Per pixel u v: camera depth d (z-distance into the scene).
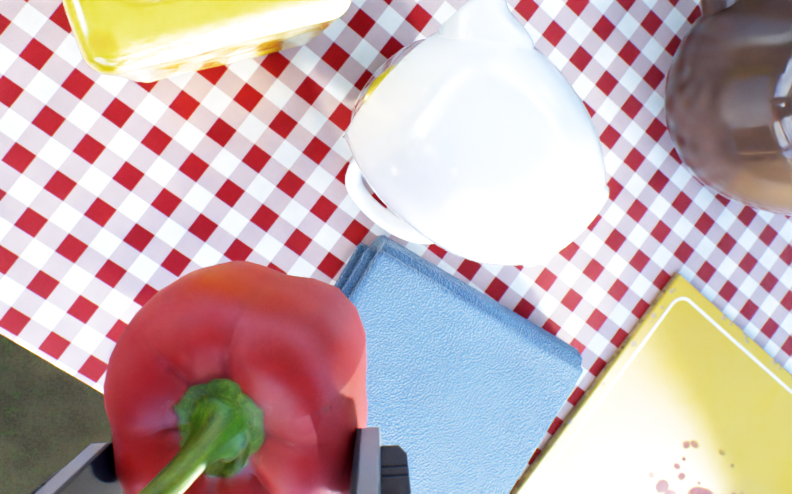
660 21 0.335
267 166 0.296
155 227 0.287
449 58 0.218
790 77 0.251
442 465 0.311
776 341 0.377
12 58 0.266
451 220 0.221
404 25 0.303
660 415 0.358
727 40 0.277
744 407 0.371
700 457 0.367
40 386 0.995
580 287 0.342
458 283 0.308
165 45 0.180
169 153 0.285
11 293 0.276
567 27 0.323
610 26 0.329
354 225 0.309
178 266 0.292
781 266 0.372
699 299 0.355
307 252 0.305
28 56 0.267
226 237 0.295
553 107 0.211
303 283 0.162
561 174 0.208
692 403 0.362
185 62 0.208
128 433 0.145
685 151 0.308
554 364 0.320
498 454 0.318
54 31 0.269
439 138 0.210
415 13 0.304
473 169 0.208
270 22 0.187
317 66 0.296
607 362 0.350
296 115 0.296
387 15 0.301
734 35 0.275
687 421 0.362
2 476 0.997
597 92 0.331
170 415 0.147
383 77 0.239
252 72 0.289
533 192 0.207
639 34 0.333
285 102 0.294
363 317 0.291
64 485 0.130
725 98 0.274
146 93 0.280
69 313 0.283
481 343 0.308
